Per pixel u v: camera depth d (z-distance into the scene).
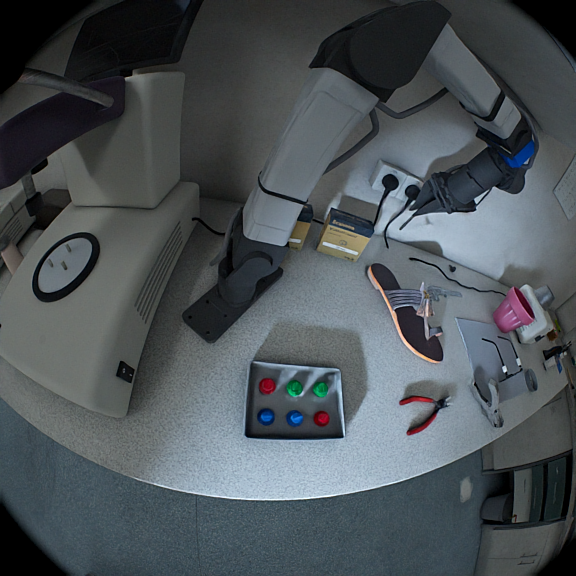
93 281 0.206
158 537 0.468
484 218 0.552
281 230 0.246
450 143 0.385
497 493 0.889
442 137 0.377
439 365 0.408
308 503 0.815
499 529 0.502
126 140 0.196
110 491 0.523
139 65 0.124
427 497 0.899
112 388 0.178
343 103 0.138
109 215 0.274
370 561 0.592
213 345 0.314
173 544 0.472
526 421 0.844
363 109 0.141
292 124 0.160
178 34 0.105
